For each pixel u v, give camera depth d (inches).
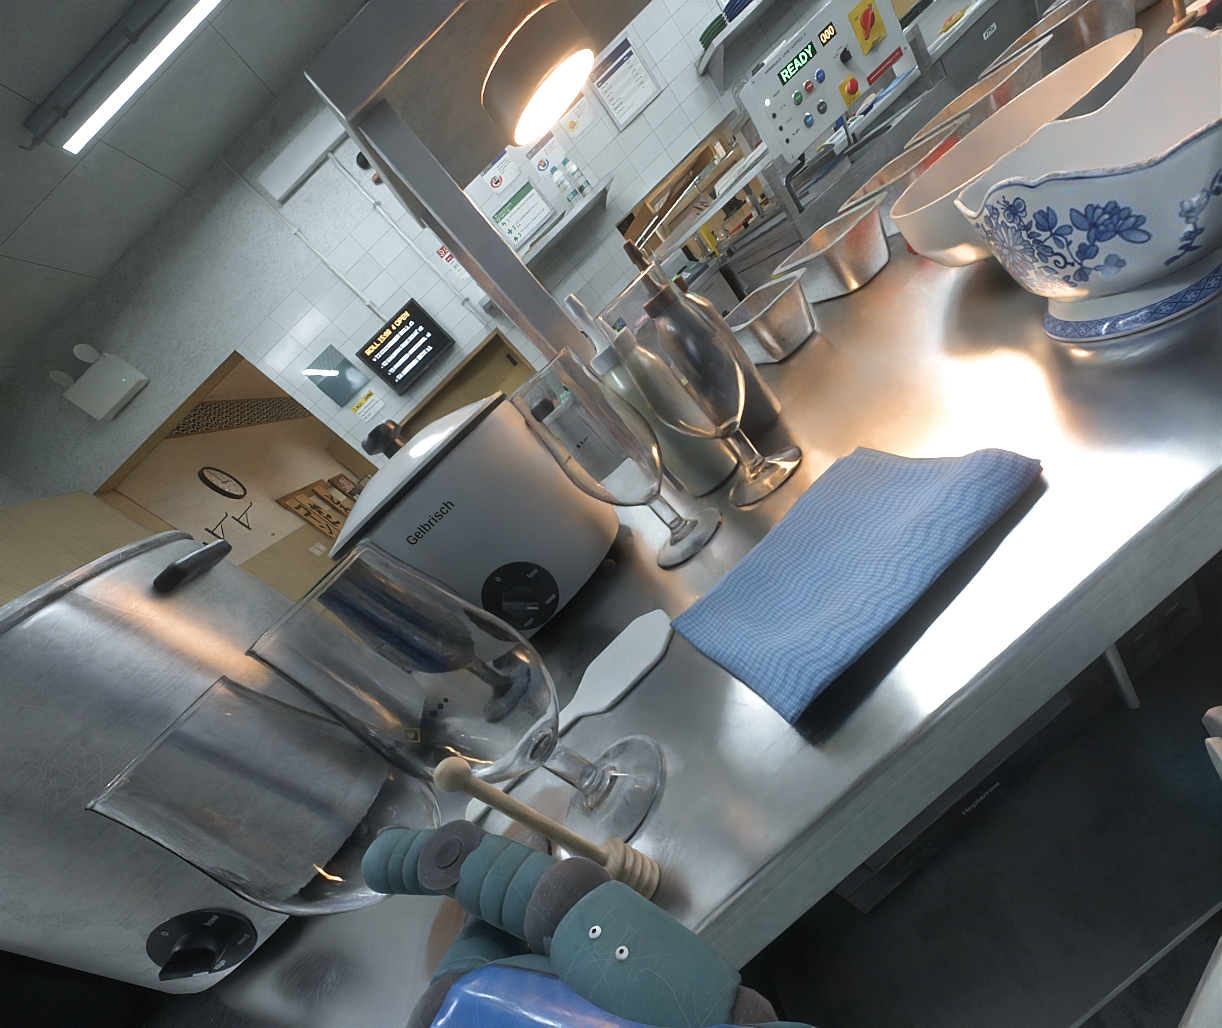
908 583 9.20
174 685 15.95
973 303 16.05
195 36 74.38
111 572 16.15
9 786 13.65
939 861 22.58
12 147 67.68
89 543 97.21
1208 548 8.01
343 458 231.62
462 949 4.70
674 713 11.96
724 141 360.26
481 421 18.37
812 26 64.00
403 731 7.94
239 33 79.05
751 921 8.21
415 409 117.43
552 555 19.56
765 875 7.92
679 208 182.09
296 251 102.19
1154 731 20.72
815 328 25.36
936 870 22.42
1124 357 10.20
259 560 142.30
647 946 4.03
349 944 14.57
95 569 15.78
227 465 163.41
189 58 76.22
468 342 115.73
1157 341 9.92
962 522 9.27
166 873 15.49
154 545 18.00
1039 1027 17.36
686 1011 3.67
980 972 19.26
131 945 15.85
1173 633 21.05
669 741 11.39
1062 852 20.05
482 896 4.81
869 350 18.98
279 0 79.78
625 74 106.26
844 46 65.67
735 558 15.02
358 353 108.60
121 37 66.04
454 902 12.57
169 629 16.48
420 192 16.20
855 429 15.54
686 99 110.74
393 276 107.81
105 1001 20.69
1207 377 8.63
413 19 14.38
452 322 113.55
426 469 17.11
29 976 19.62
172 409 105.67
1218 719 3.06
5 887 14.18
